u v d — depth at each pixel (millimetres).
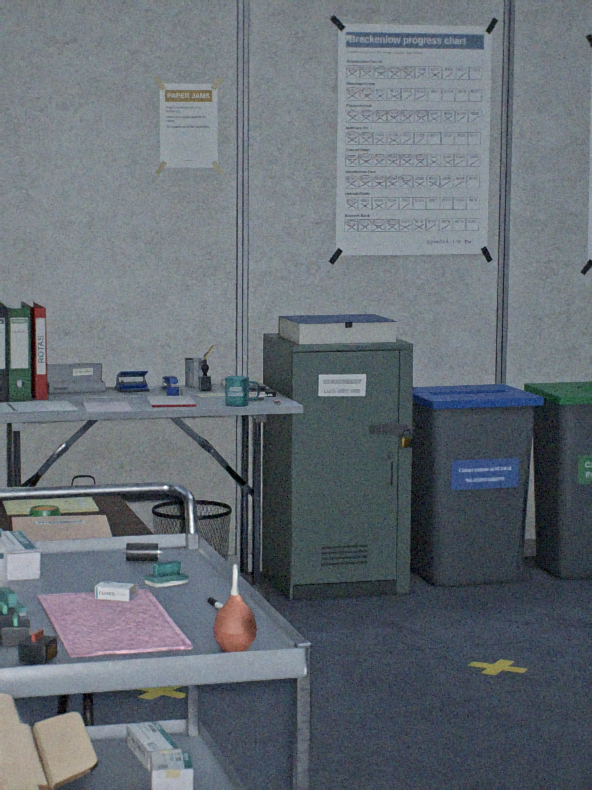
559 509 7051
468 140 7139
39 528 4224
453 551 6931
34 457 6882
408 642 6206
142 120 6815
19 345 6471
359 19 6972
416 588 6924
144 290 6903
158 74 6807
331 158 7017
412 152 7086
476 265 7224
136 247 6873
